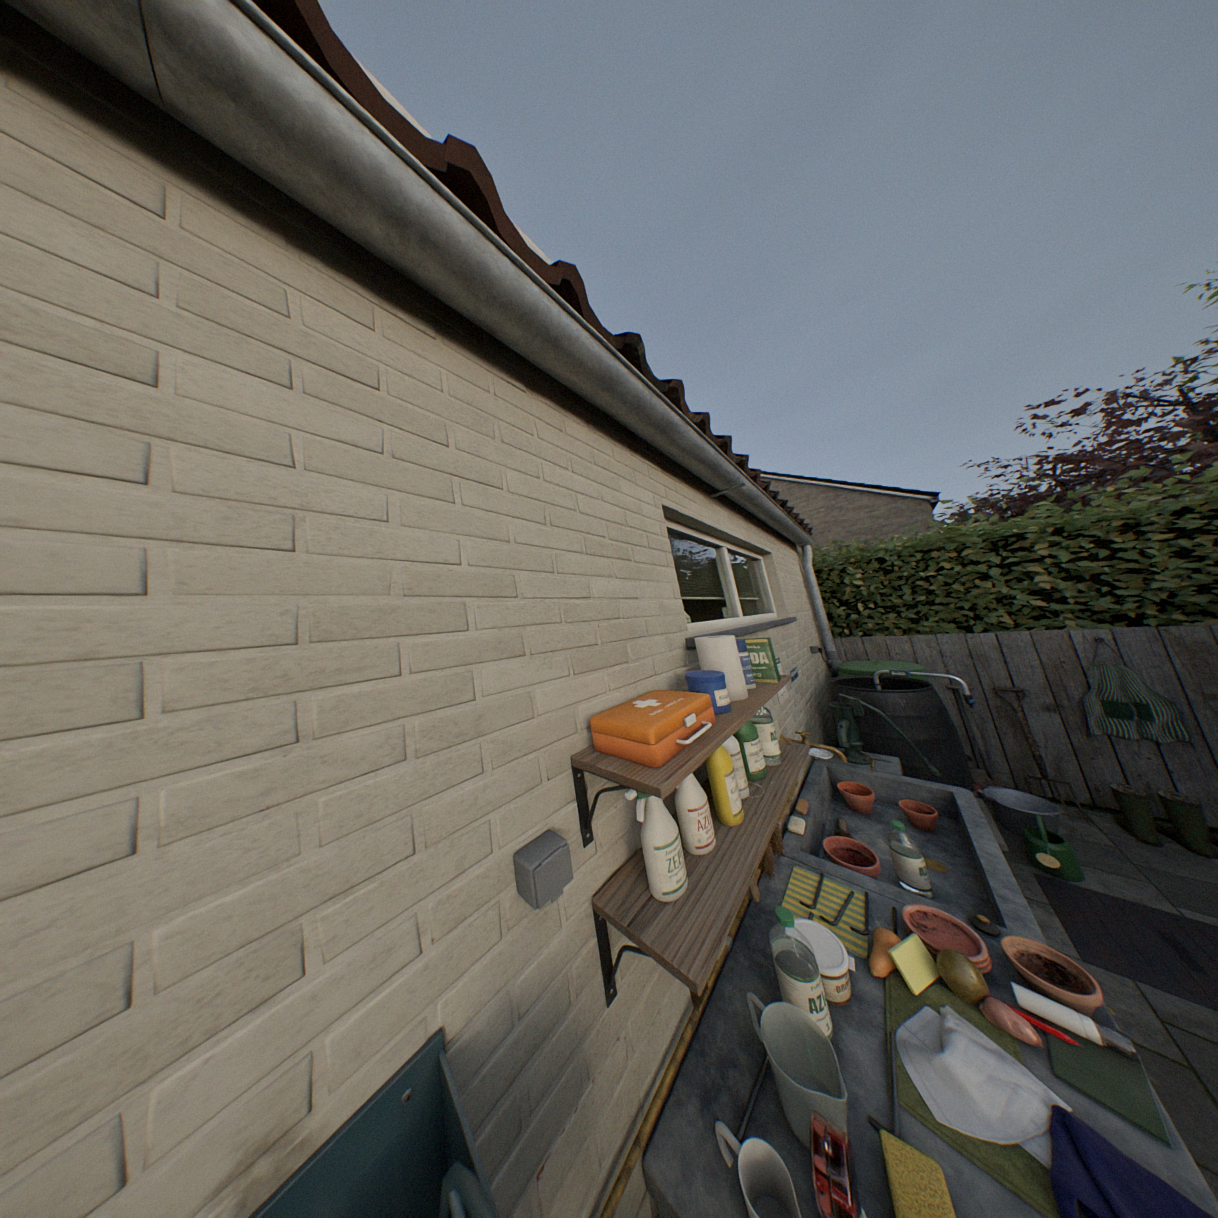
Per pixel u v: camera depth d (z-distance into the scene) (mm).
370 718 374
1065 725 2067
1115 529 2101
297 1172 266
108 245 308
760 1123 513
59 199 293
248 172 408
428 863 384
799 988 600
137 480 289
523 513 621
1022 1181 439
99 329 294
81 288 290
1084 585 2137
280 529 353
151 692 271
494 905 427
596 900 528
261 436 360
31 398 259
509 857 454
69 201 297
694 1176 470
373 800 360
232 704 302
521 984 429
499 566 554
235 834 286
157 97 321
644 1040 553
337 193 394
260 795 300
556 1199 405
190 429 320
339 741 351
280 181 385
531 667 555
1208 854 1591
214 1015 257
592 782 598
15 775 222
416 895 369
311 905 308
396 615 418
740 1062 584
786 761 944
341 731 353
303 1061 284
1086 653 2007
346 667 368
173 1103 236
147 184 337
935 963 698
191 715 283
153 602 282
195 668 289
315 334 425
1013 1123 484
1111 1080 518
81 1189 208
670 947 441
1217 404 3340
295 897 302
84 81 320
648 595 897
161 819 260
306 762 327
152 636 276
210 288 356
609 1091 486
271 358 382
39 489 253
